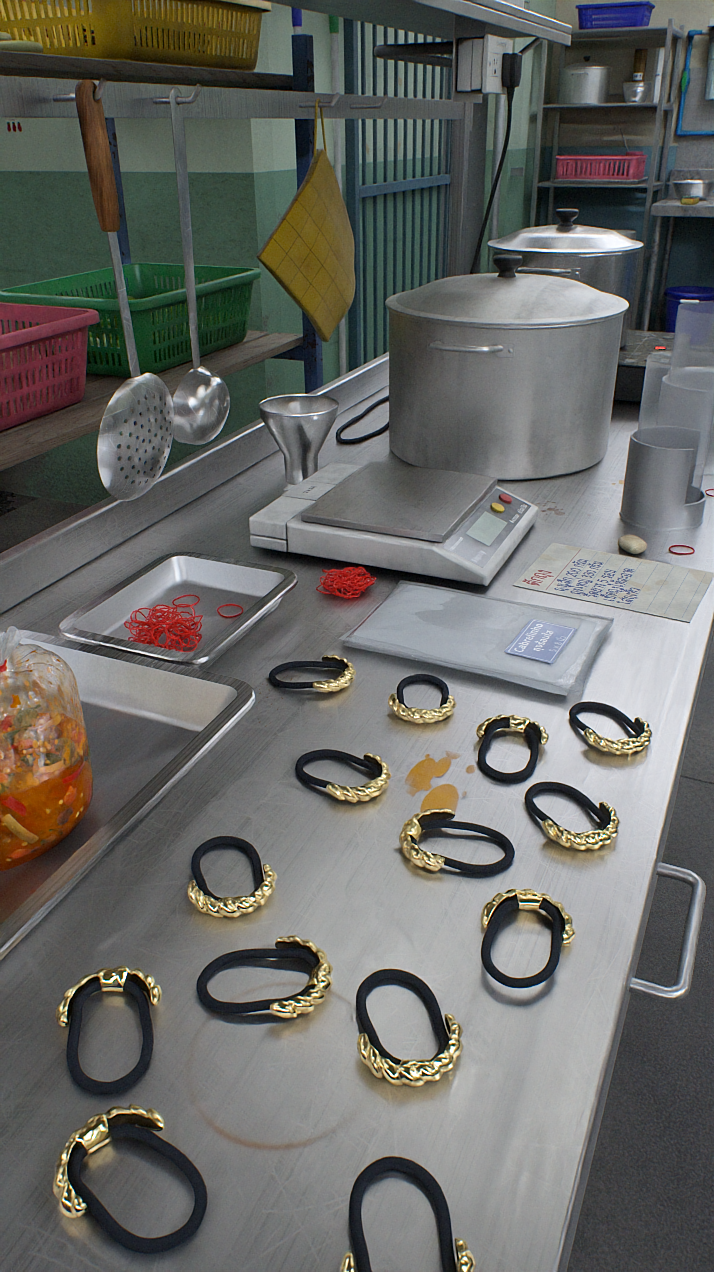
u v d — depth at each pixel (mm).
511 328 1133
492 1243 392
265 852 605
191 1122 441
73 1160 418
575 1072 462
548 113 5247
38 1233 398
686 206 4649
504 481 1230
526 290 1188
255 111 1108
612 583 952
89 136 810
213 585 945
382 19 1358
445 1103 449
